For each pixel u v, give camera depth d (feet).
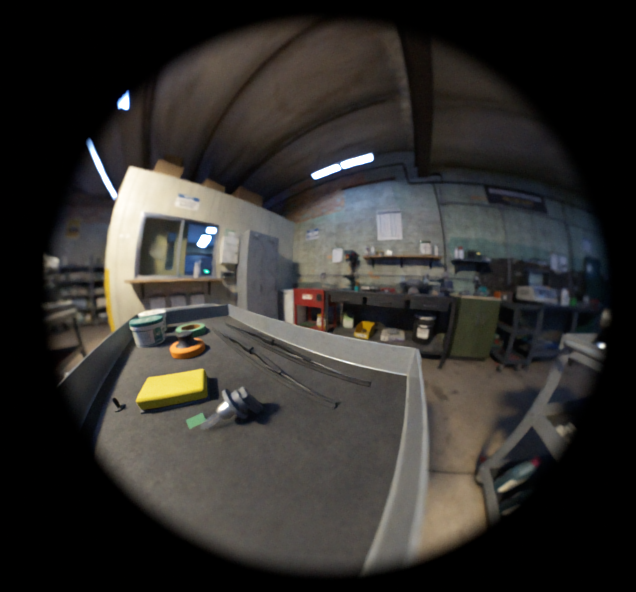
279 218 8.567
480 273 4.154
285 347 0.975
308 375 0.709
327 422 0.393
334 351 0.920
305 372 0.737
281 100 2.168
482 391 2.007
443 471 0.669
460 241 4.656
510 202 2.429
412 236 5.971
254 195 7.064
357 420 0.398
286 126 3.694
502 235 3.208
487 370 2.730
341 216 7.928
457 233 4.677
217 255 5.354
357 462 0.222
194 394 0.331
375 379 0.662
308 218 9.265
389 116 2.917
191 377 0.398
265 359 0.772
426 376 3.576
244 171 6.878
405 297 4.483
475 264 4.352
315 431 0.348
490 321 3.164
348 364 0.838
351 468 0.203
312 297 6.919
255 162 6.302
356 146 5.420
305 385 0.619
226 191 8.771
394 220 6.318
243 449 0.222
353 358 0.848
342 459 0.236
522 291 2.508
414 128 2.635
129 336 0.466
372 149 5.532
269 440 0.283
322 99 2.273
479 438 0.875
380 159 6.027
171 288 3.533
